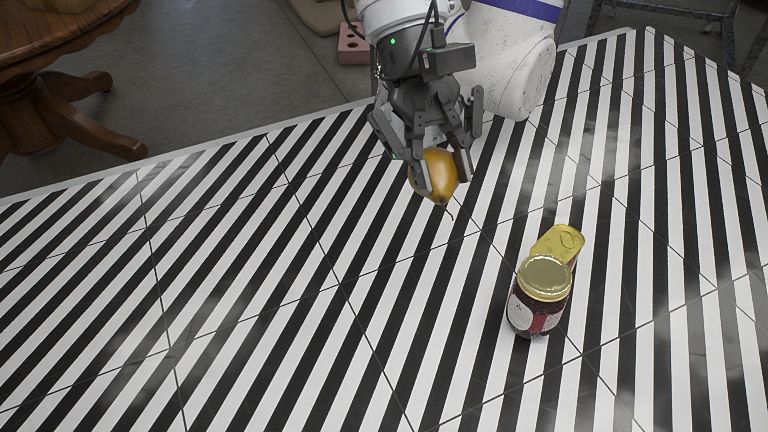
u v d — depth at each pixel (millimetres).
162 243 937
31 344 797
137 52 2981
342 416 710
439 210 982
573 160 1077
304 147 1123
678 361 758
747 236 923
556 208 980
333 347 784
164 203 1009
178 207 1001
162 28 3184
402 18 509
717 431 687
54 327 818
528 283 703
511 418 704
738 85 1261
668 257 893
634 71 1313
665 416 702
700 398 719
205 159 1100
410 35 519
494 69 888
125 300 851
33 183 2207
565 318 812
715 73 1300
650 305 826
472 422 701
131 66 2872
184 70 2832
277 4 3392
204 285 869
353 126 1172
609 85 1271
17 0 1695
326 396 731
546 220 959
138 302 848
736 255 894
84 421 712
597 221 955
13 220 984
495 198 1002
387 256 906
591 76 1301
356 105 1235
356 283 867
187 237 946
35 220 983
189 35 3114
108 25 1719
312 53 2937
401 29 520
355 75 2765
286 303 841
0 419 716
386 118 538
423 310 827
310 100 2607
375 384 742
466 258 900
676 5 3278
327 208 991
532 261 731
